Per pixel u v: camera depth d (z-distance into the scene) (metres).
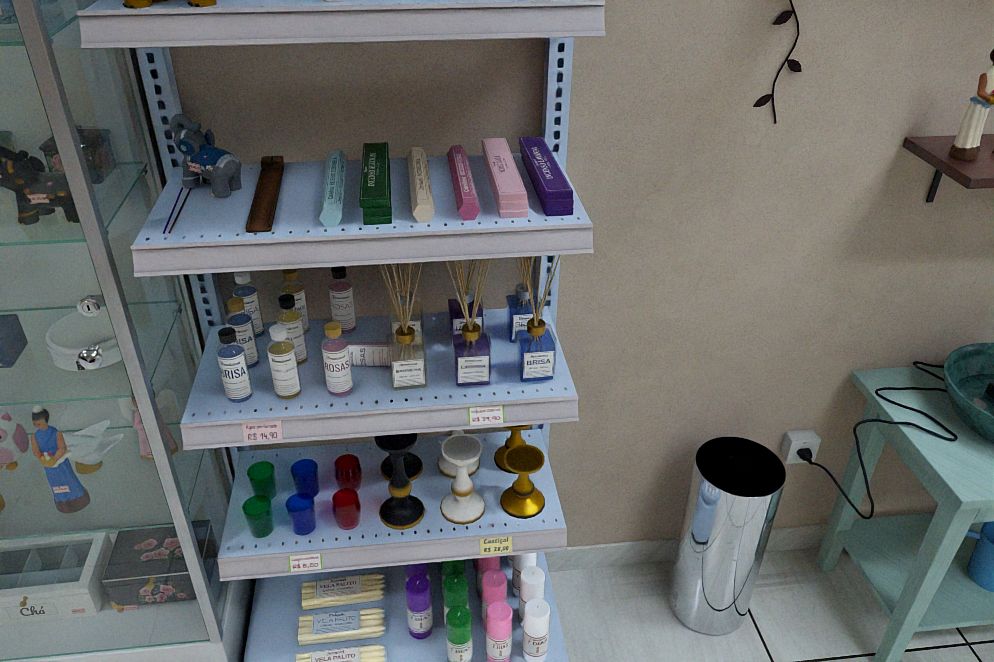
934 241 1.681
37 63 0.959
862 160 1.554
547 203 1.182
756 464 1.866
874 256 1.685
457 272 1.294
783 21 1.379
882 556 1.965
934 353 1.858
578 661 1.897
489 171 1.282
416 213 1.162
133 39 0.973
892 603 1.849
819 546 2.190
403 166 1.351
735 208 1.580
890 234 1.658
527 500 1.560
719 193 1.557
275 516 1.549
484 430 1.825
